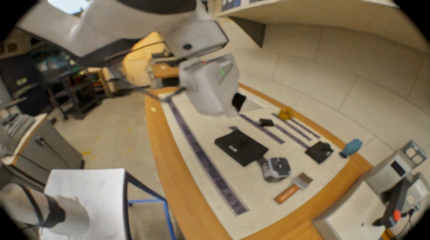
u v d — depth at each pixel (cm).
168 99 10.5
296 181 26.2
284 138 42.0
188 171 29.6
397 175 11.4
